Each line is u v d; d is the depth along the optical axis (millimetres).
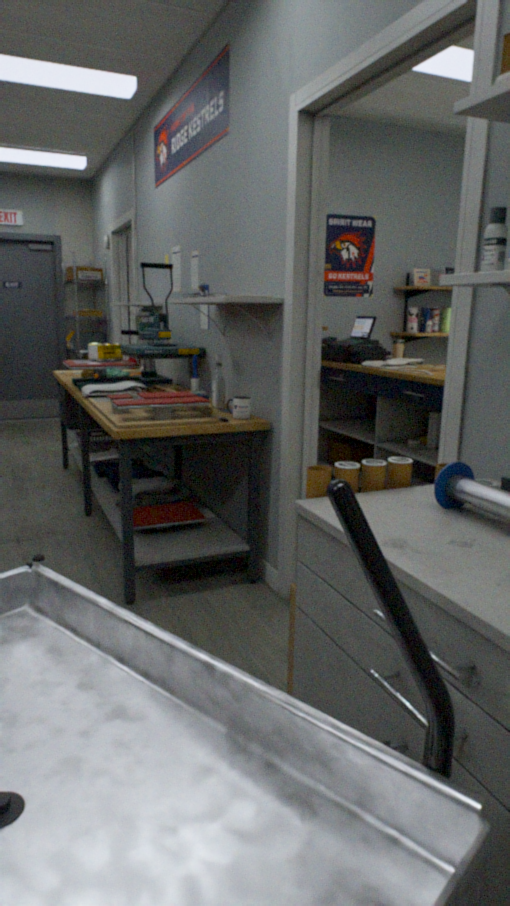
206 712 887
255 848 673
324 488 1356
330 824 706
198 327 3657
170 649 923
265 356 2785
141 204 4736
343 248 4728
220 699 863
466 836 632
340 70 2024
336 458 4807
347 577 1146
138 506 3262
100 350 3790
